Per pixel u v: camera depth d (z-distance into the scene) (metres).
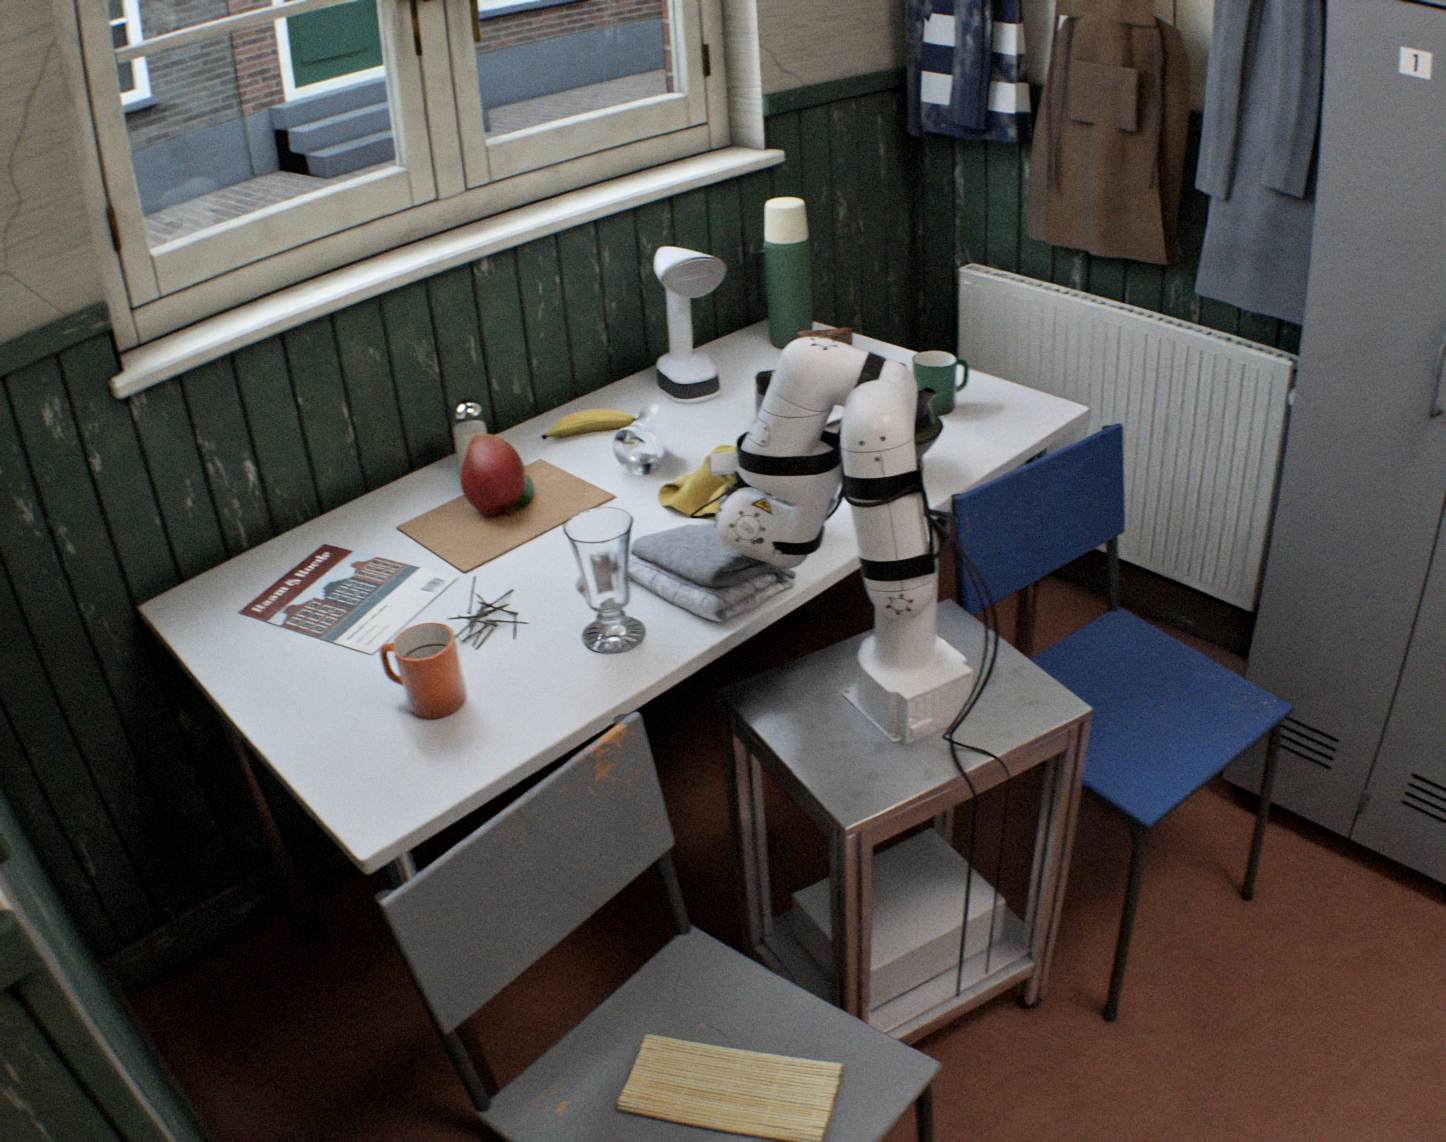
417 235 2.064
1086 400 2.659
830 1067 1.342
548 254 2.173
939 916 1.806
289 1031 1.923
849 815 1.456
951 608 1.816
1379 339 1.687
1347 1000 1.844
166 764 1.916
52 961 0.680
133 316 1.718
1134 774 1.757
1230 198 2.175
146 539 1.767
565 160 2.243
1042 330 2.669
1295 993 1.877
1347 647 1.950
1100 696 1.920
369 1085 1.831
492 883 1.255
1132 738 1.827
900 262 2.930
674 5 2.304
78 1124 0.652
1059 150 2.415
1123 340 2.522
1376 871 2.092
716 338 2.572
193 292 1.783
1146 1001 1.910
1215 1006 1.880
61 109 1.416
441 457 2.159
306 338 1.870
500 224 2.108
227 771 2.019
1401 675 1.886
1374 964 1.901
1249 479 2.431
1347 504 1.847
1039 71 2.462
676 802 2.423
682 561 1.681
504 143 2.124
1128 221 2.363
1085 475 1.941
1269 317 2.326
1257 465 2.399
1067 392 2.692
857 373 1.372
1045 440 2.074
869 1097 1.315
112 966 1.916
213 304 1.818
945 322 2.974
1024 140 2.509
